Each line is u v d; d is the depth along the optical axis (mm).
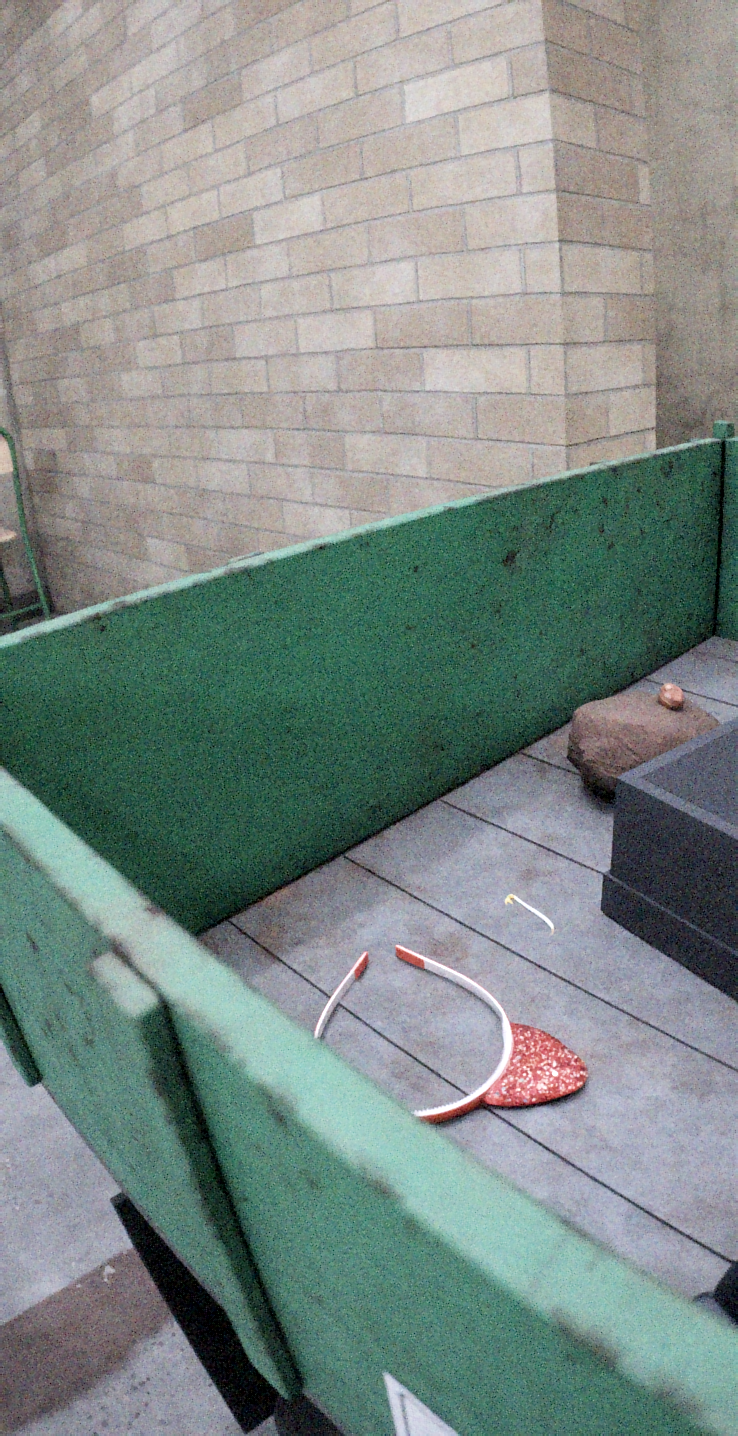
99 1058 323
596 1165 437
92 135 2085
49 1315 848
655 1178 424
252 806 656
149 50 1775
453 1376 178
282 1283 259
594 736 757
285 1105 182
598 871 689
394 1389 219
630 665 997
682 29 4122
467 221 1358
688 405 5216
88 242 2288
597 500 863
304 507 1974
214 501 2249
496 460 1516
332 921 661
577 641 904
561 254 1264
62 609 3369
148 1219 443
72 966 291
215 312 1960
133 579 2776
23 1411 735
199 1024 206
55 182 2320
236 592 594
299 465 1933
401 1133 172
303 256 1676
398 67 1314
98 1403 749
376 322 1601
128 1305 868
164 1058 220
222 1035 202
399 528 684
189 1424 732
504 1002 567
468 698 802
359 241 1551
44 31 2085
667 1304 129
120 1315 855
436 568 726
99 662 535
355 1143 170
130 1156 373
